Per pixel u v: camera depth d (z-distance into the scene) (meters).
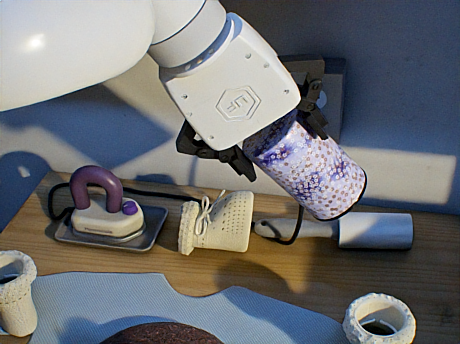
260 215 1.023
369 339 0.690
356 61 0.899
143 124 1.048
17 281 0.786
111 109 1.046
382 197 1.020
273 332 0.829
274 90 0.593
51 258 0.965
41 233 1.012
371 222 0.921
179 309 0.867
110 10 0.420
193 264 0.941
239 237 0.918
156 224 1.011
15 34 0.385
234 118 0.606
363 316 0.745
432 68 0.879
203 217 0.923
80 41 0.409
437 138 0.938
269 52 0.580
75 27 0.406
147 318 0.858
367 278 0.901
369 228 0.918
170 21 0.520
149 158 1.086
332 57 0.904
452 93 0.892
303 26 0.888
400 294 0.874
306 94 0.627
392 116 0.935
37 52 0.393
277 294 0.885
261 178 1.055
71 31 0.404
